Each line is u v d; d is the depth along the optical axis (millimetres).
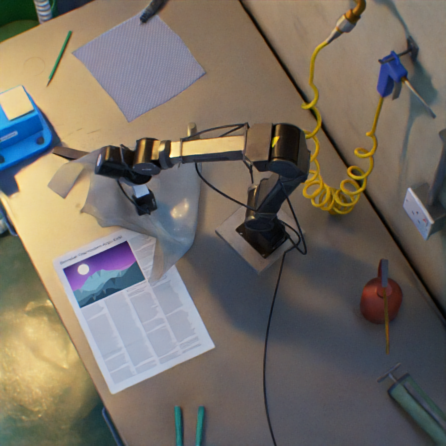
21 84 2789
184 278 2586
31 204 2665
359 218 2633
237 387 2487
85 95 2773
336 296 2562
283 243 2595
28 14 3889
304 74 2699
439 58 1965
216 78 2783
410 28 2019
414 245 2538
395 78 2055
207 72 2790
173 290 2575
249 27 2837
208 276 2587
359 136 2540
